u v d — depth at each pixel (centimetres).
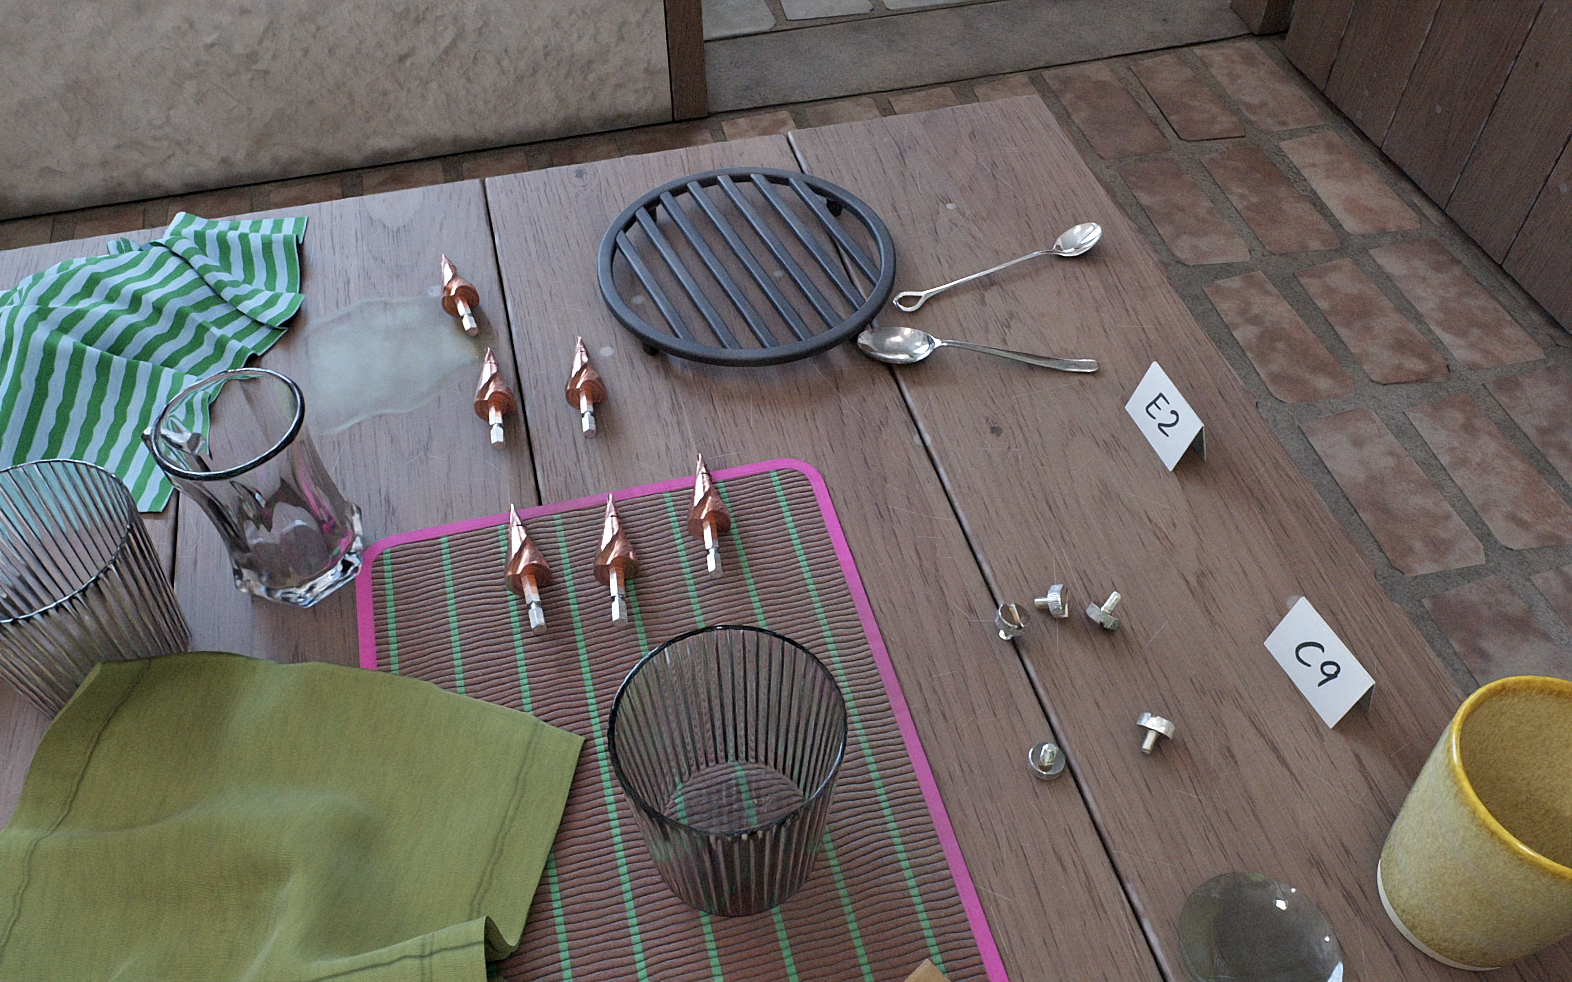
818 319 76.1
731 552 64.3
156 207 204.7
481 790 55.0
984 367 73.5
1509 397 178.5
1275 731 58.1
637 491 66.9
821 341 72.2
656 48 209.7
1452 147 198.7
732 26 241.4
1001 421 70.7
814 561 64.0
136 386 70.6
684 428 70.3
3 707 58.5
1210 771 56.8
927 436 70.0
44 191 200.1
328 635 61.2
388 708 57.7
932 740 57.8
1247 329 187.3
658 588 62.8
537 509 66.1
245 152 204.1
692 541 64.8
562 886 52.9
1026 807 55.6
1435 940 50.0
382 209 82.7
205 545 64.7
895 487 67.6
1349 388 179.4
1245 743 57.7
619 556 61.5
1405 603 155.6
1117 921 52.4
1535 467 170.3
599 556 61.8
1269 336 186.3
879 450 69.3
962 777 56.6
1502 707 48.3
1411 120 206.0
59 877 52.2
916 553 64.7
